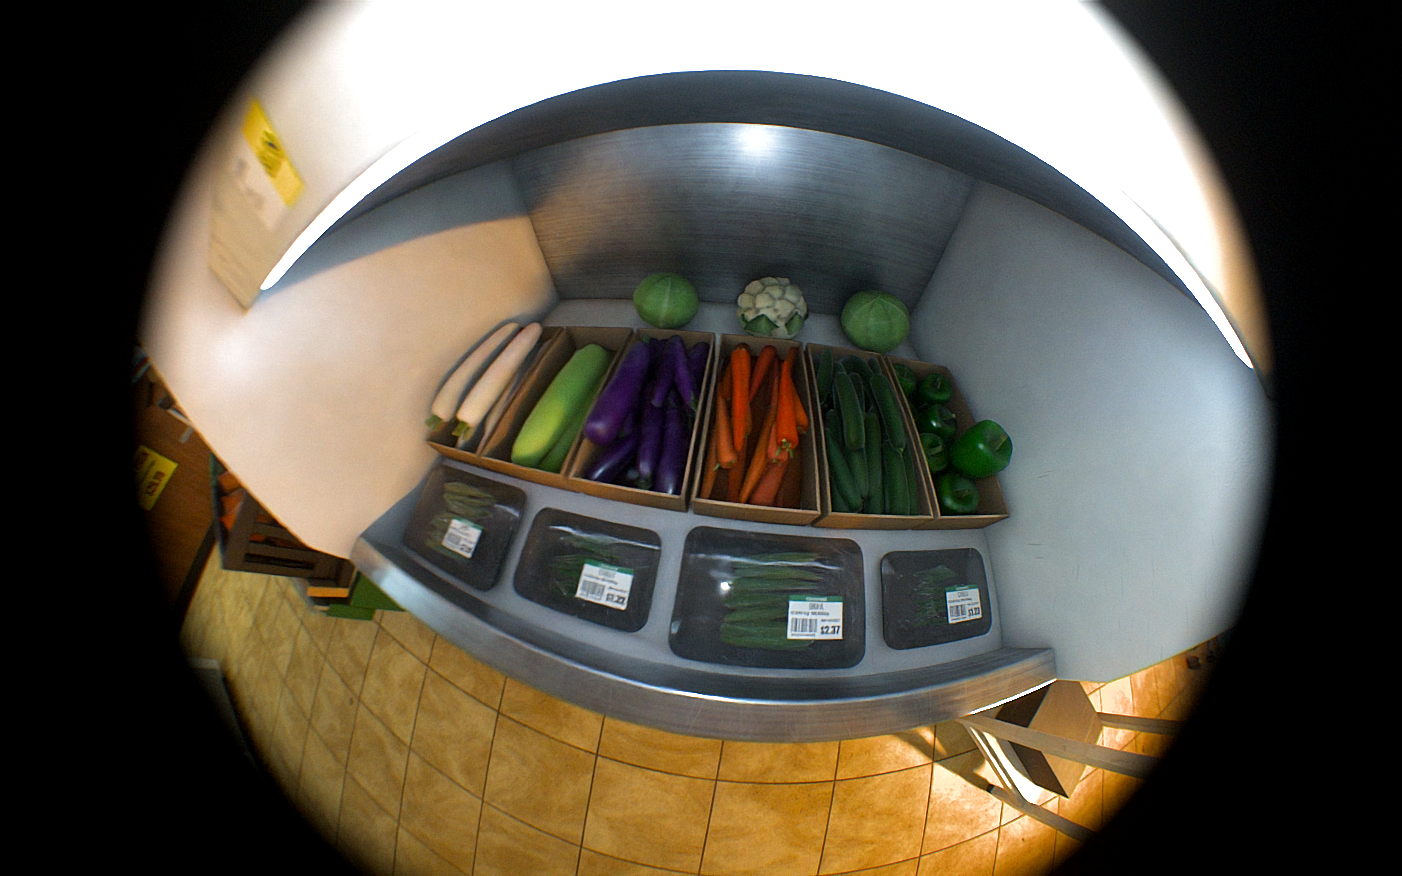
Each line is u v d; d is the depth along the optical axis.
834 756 0.366
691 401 0.385
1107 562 0.103
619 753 0.389
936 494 0.302
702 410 0.387
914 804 0.230
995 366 0.307
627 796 0.316
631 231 0.509
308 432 0.153
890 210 0.384
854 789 0.298
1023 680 0.117
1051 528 0.182
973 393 0.355
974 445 0.250
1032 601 0.177
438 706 0.374
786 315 0.461
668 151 0.372
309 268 0.124
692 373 0.433
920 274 0.467
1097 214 0.060
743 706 0.156
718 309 0.610
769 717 0.149
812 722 0.143
